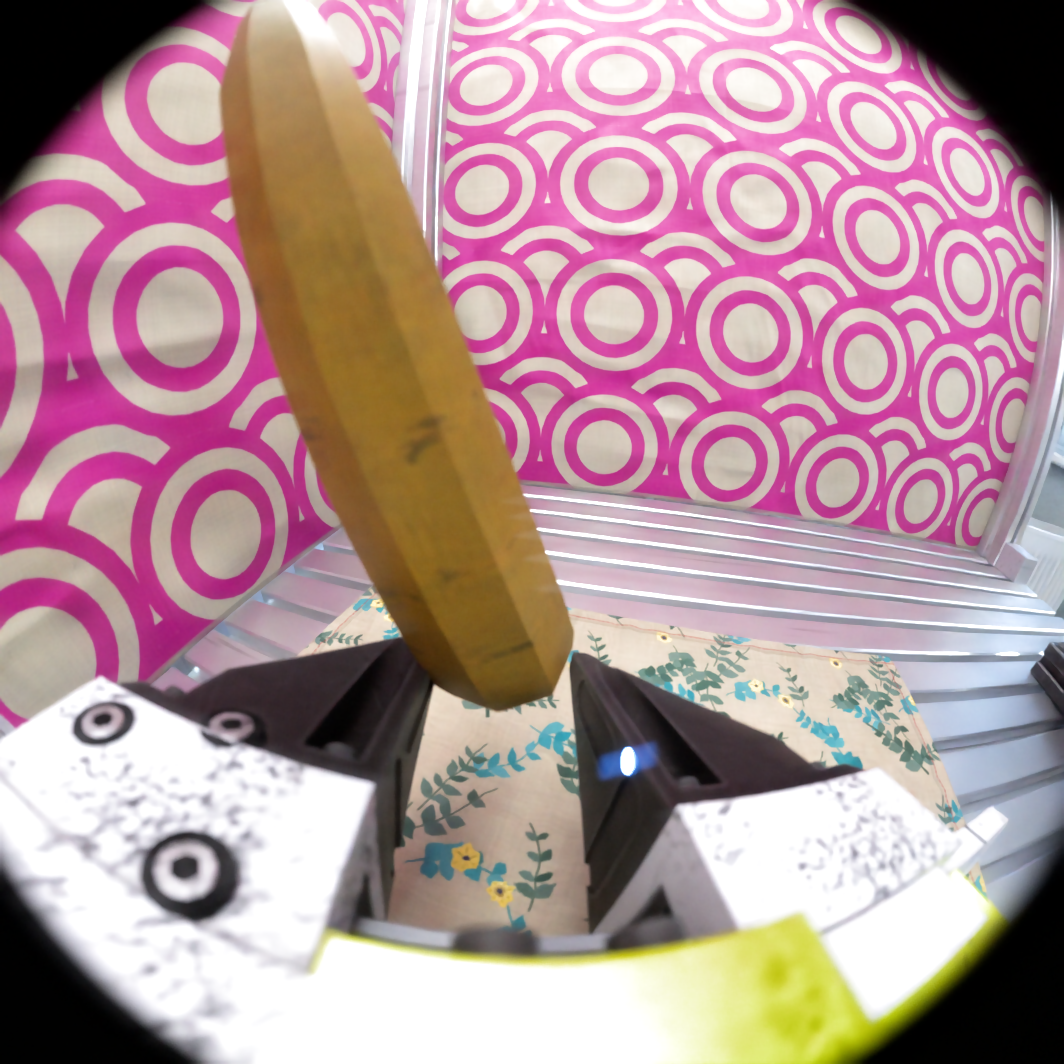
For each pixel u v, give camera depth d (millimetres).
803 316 257
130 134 52
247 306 166
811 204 204
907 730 116
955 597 207
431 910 78
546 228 279
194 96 66
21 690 62
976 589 218
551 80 198
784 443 316
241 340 170
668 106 192
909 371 241
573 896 84
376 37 138
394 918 74
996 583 219
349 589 226
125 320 98
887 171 155
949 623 180
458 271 314
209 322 145
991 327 178
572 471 385
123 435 113
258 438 202
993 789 71
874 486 303
